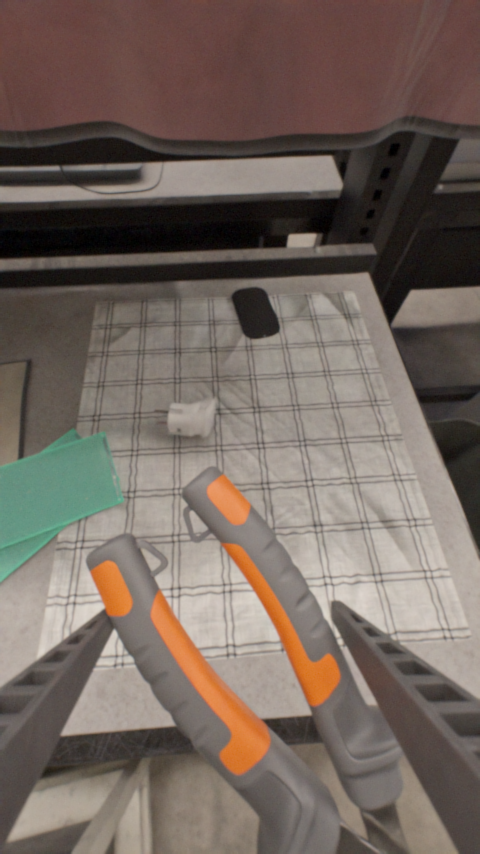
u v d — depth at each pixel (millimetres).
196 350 460
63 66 135
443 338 1485
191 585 324
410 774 833
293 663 120
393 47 132
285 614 121
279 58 133
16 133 146
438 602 317
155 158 509
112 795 591
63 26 126
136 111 145
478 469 908
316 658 117
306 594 126
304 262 509
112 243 685
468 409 1086
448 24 131
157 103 139
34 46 128
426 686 85
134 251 692
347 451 389
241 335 472
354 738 112
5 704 84
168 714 280
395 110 152
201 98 138
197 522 352
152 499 363
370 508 358
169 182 658
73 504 357
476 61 138
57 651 104
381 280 670
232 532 127
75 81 139
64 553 338
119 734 275
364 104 144
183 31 121
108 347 463
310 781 113
